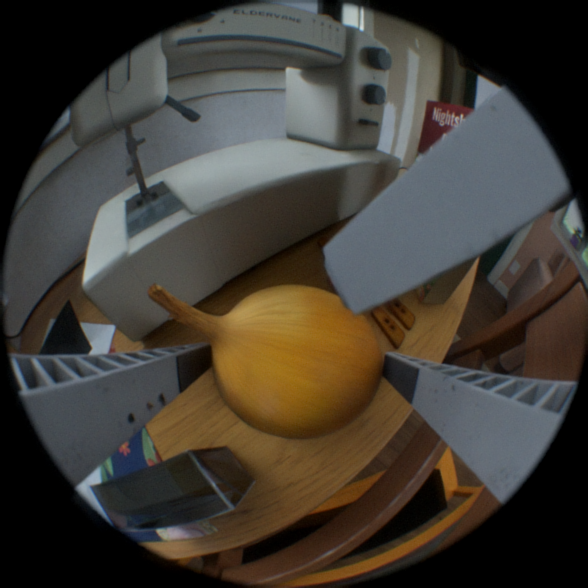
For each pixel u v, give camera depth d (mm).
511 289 978
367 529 64
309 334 72
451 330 160
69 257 224
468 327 985
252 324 75
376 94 149
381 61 103
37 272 150
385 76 140
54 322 138
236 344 73
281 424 68
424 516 220
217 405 123
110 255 91
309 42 77
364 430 114
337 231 242
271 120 376
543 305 74
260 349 69
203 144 323
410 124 716
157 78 51
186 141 292
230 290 184
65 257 214
